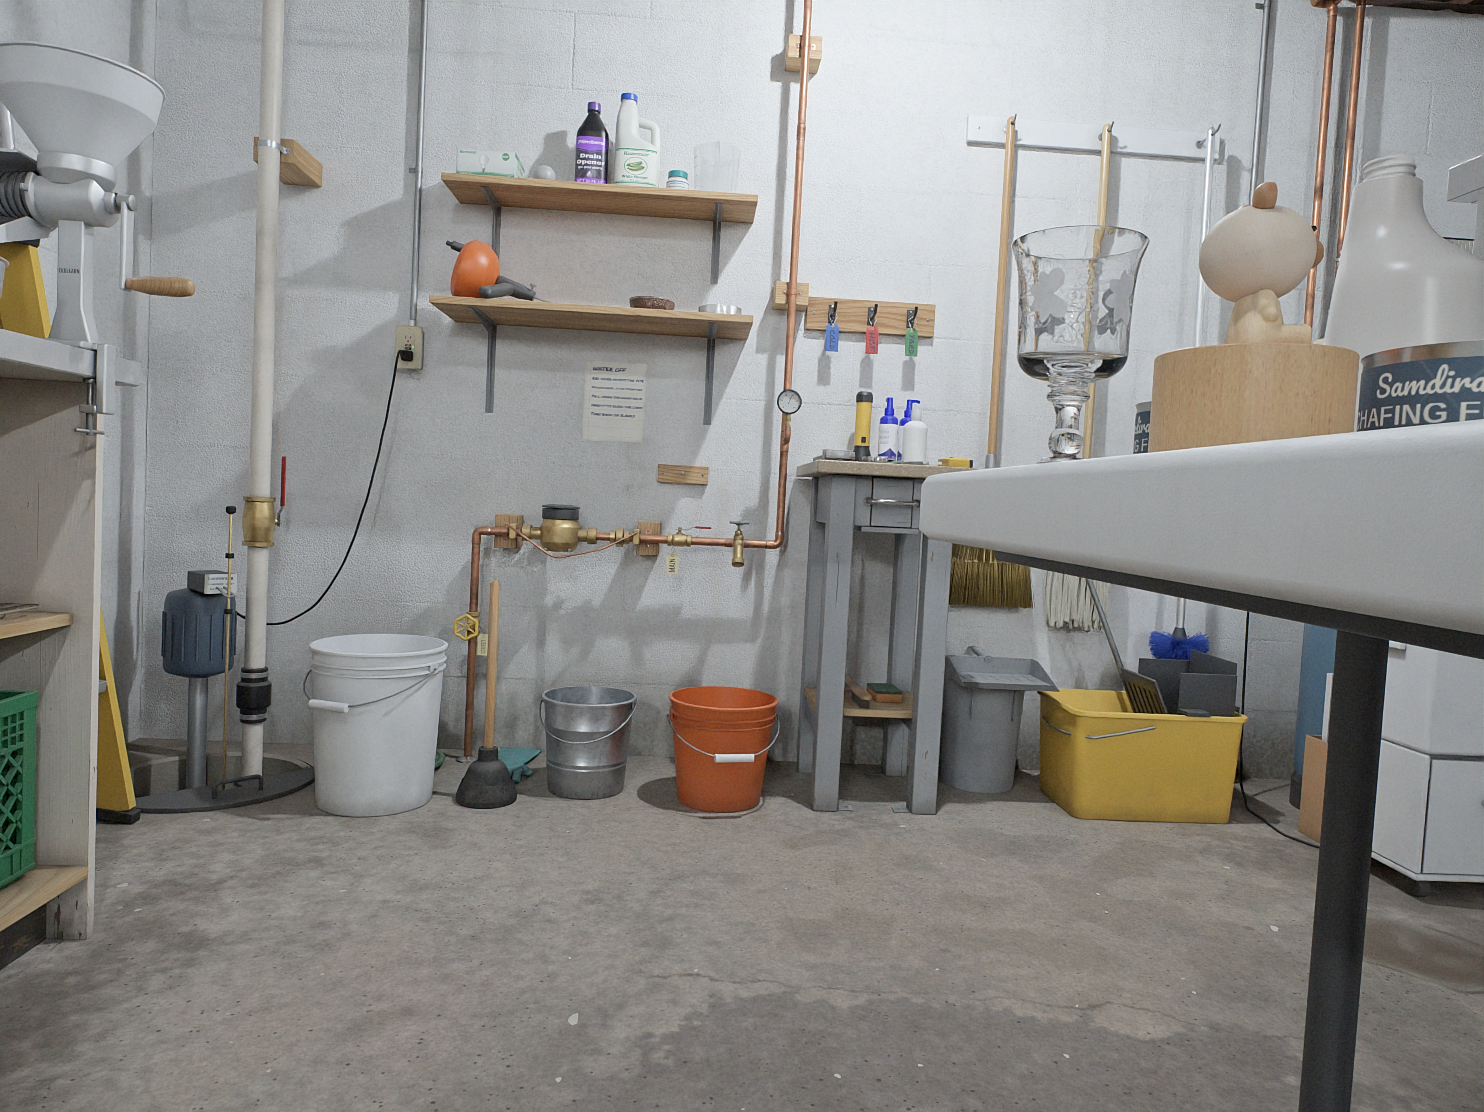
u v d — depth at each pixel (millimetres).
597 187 2436
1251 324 368
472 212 2617
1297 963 1632
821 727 2298
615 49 2617
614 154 2632
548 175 2477
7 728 1369
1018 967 1565
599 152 2518
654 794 2373
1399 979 1592
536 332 2643
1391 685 2012
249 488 2402
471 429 2646
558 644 2688
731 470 2691
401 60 2588
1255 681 2806
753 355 2678
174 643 2264
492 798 2206
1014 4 2670
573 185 2432
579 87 2616
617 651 2698
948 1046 1323
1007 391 2723
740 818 2227
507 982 1433
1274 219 363
